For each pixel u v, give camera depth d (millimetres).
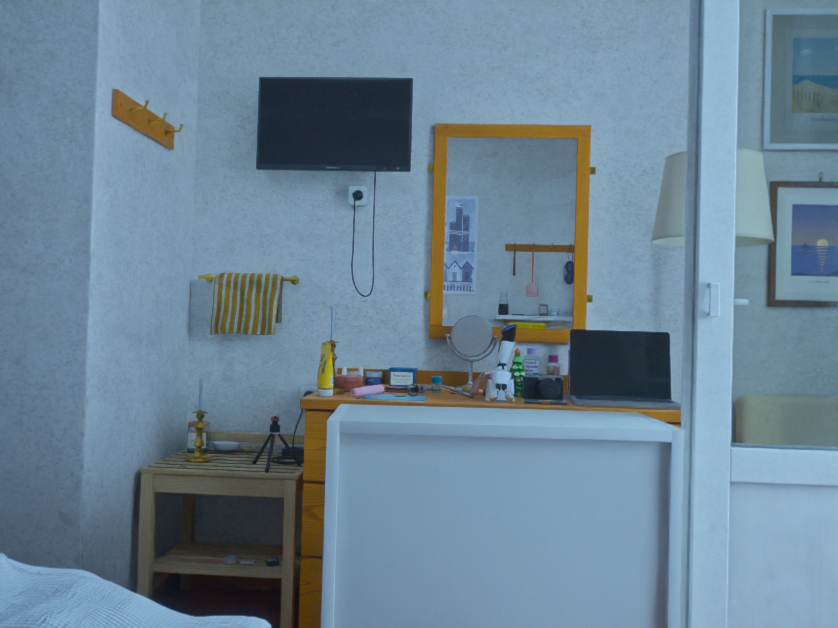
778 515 1906
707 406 1907
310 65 2966
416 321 2917
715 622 1895
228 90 2986
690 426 1937
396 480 1720
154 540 2698
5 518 2201
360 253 2937
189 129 2921
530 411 2001
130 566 2511
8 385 2208
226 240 2975
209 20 2997
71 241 2204
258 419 2952
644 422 1833
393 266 2927
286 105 2841
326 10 2966
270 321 2866
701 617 1897
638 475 1726
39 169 2215
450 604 1716
